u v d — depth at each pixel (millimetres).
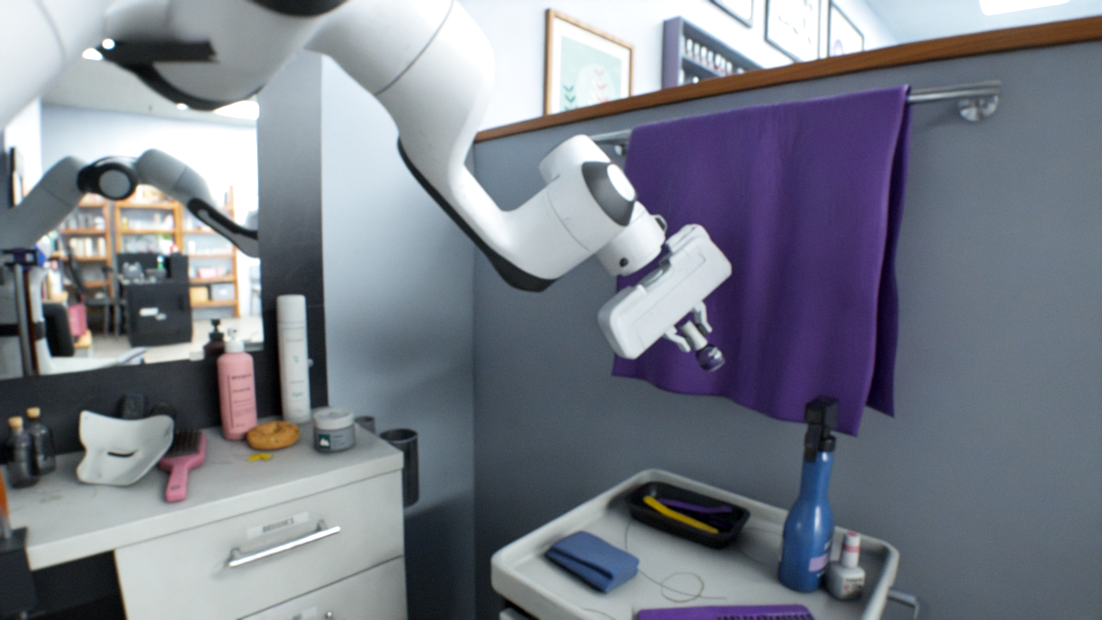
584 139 651
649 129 864
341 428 874
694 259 712
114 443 774
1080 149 532
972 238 620
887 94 601
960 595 649
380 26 381
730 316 798
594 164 576
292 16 292
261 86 401
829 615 557
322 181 1083
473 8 1285
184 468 743
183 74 333
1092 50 512
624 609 572
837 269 665
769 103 793
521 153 1212
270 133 974
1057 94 541
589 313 1099
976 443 631
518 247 596
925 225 657
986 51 582
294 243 1033
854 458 744
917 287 670
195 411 937
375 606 884
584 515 754
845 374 669
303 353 989
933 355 662
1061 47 532
